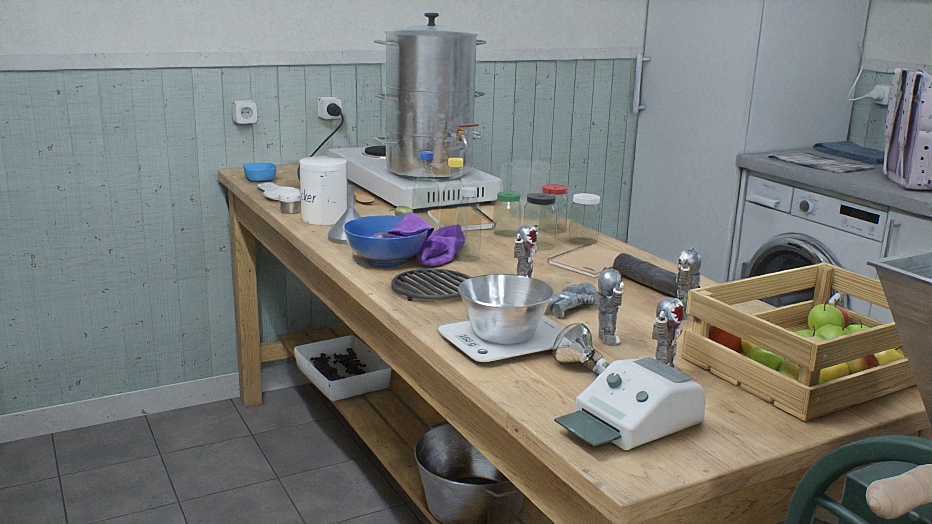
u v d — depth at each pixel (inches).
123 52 106.51
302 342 122.48
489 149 135.31
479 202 102.31
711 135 132.16
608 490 44.97
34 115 103.78
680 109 137.40
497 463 57.54
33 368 112.23
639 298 72.60
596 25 138.25
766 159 124.77
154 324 117.95
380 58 122.10
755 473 48.22
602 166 146.87
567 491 50.27
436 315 67.62
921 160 106.04
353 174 107.89
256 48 113.99
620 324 66.93
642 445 49.46
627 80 144.19
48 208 107.46
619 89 143.94
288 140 119.53
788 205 122.32
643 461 47.80
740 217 130.50
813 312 62.53
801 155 126.73
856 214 112.68
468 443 89.89
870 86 134.18
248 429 117.78
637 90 142.62
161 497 101.86
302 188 91.07
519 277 64.59
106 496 101.74
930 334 37.91
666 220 143.54
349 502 102.01
